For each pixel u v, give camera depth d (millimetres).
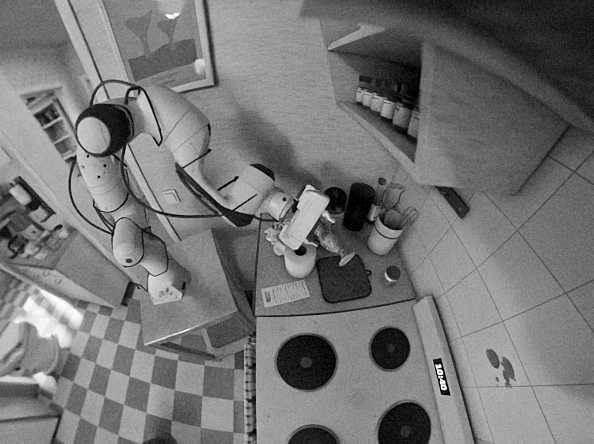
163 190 749
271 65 428
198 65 384
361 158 701
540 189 165
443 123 144
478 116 129
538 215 174
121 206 345
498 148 154
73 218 775
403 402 354
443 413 287
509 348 202
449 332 397
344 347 500
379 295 613
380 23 72
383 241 667
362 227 810
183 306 620
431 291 514
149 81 381
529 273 190
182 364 1084
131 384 881
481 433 186
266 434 322
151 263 495
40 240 770
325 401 389
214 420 827
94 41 236
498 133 138
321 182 790
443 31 55
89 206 898
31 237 691
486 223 302
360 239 788
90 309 1240
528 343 166
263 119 570
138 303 1386
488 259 296
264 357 484
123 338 1128
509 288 231
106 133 194
